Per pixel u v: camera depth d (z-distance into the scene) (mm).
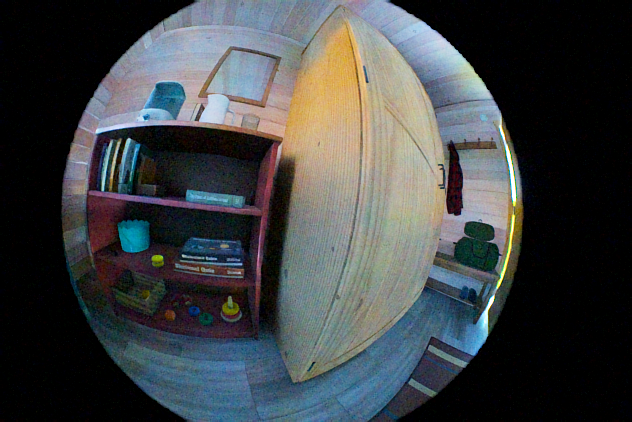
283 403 166
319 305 266
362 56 175
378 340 470
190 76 430
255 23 389
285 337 404
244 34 448
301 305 339
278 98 688
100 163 156
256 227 533
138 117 221
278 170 742
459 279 594
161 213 519
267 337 519
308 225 365
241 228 709
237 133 371
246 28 424
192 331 363
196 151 541
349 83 223
